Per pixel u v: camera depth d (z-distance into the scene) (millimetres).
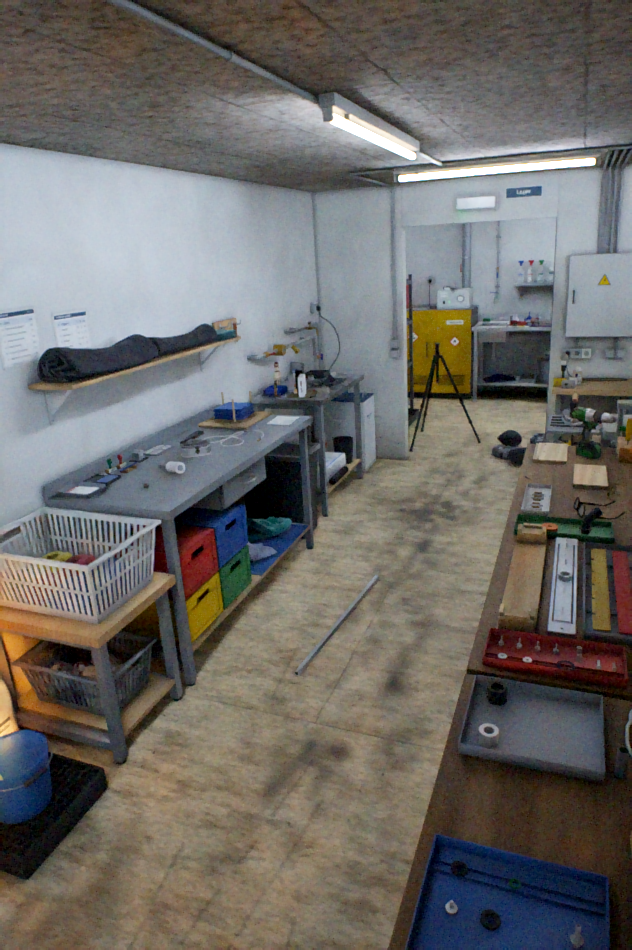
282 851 2101
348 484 5389
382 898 1925
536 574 2000
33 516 2760
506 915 992
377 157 3620
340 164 3827
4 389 2627
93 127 2363
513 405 7646
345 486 5348
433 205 5140
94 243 3056
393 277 5414
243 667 3071
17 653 2781
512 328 7450
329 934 1829
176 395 3784
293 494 4295
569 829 1138
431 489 5170
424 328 7940
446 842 1111
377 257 5430
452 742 1360
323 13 1368
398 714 2699
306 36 1511
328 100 2065
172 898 1961
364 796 2299
